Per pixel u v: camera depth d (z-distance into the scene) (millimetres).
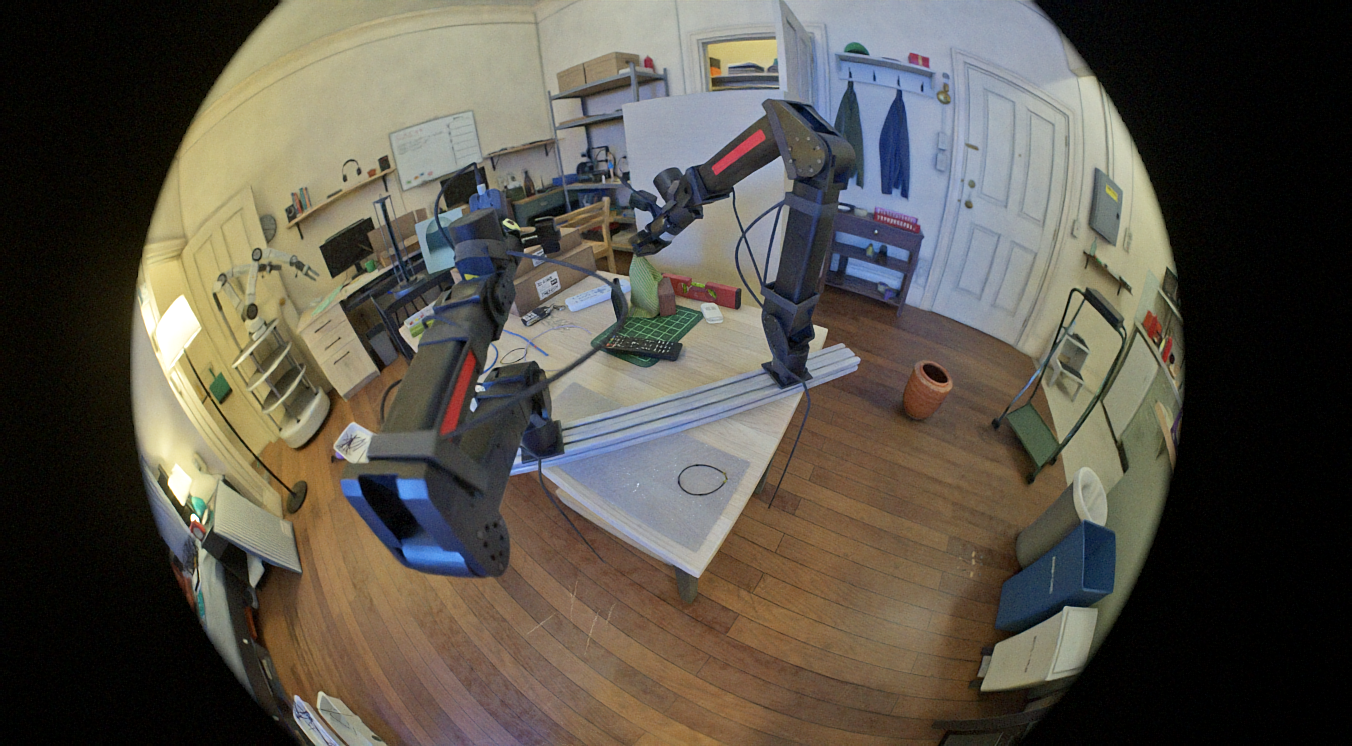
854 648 630
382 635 645
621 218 2812
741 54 2121
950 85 913
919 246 1610
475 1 1304
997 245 1350
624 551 1033
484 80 2144
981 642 413
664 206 585
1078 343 917
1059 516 418
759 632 756
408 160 1995
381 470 145
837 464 1202
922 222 1701
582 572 973
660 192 586
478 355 267
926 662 478
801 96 1358
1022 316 1413
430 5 1014
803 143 291
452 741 363
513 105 2568
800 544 974
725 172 433
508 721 501
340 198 1608
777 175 901
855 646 635
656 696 619
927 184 1513
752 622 788
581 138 2985
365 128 1479
